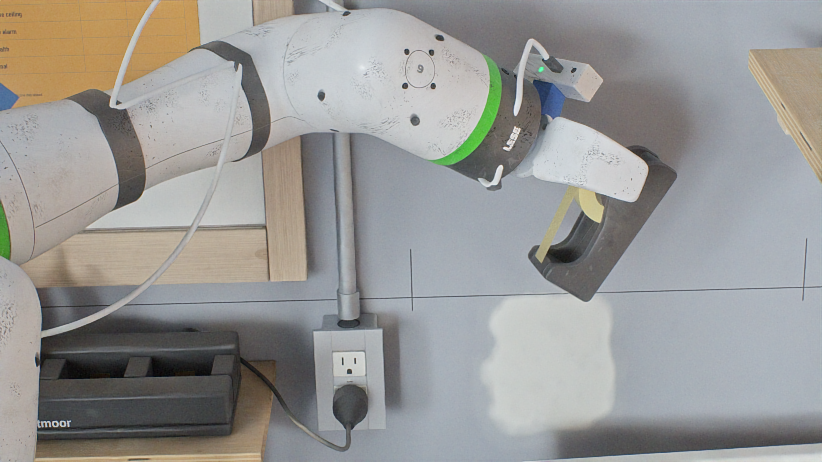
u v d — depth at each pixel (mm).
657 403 1854
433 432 1866
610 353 1831
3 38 1683
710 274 1798
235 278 1769
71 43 1685
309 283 1800
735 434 1869
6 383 1160
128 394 1655
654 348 1830
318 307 1810
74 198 1369
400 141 1457
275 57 1486
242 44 1490
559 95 1549
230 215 1755
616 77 1718
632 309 1813
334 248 1785
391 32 1401
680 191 1763
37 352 1189
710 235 1781
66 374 1728
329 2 1518
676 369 1839
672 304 1811
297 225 1748
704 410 1858
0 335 1147
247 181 1741
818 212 1772
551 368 1838
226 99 1457
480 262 1792
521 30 1699
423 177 1756
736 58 1711
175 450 1656
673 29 1699
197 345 1727
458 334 1823
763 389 1848
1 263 1159
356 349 1768
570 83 1520
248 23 1680
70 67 1694
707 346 1829
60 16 1675
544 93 1548
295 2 1688
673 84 1720
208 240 1753
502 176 1509
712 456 1758
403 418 1860
